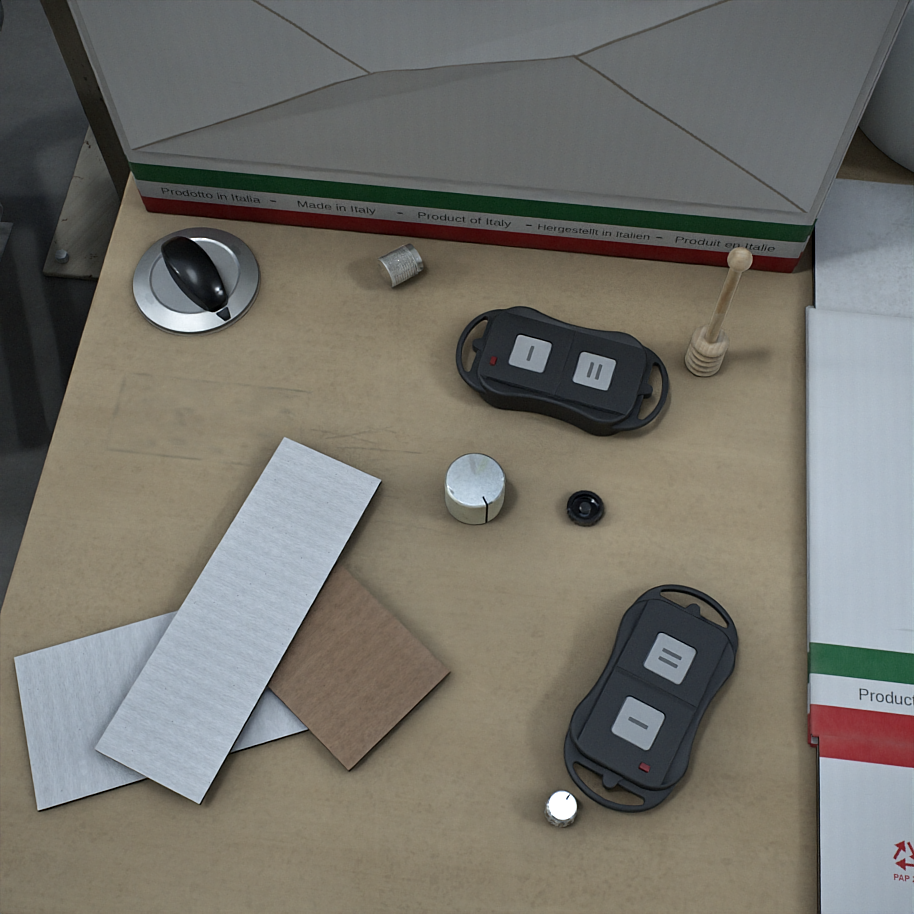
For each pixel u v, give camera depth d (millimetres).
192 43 616
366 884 584
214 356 712
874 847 582
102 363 711
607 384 680
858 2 543
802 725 615
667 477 676
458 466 653
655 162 654
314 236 749
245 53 617
